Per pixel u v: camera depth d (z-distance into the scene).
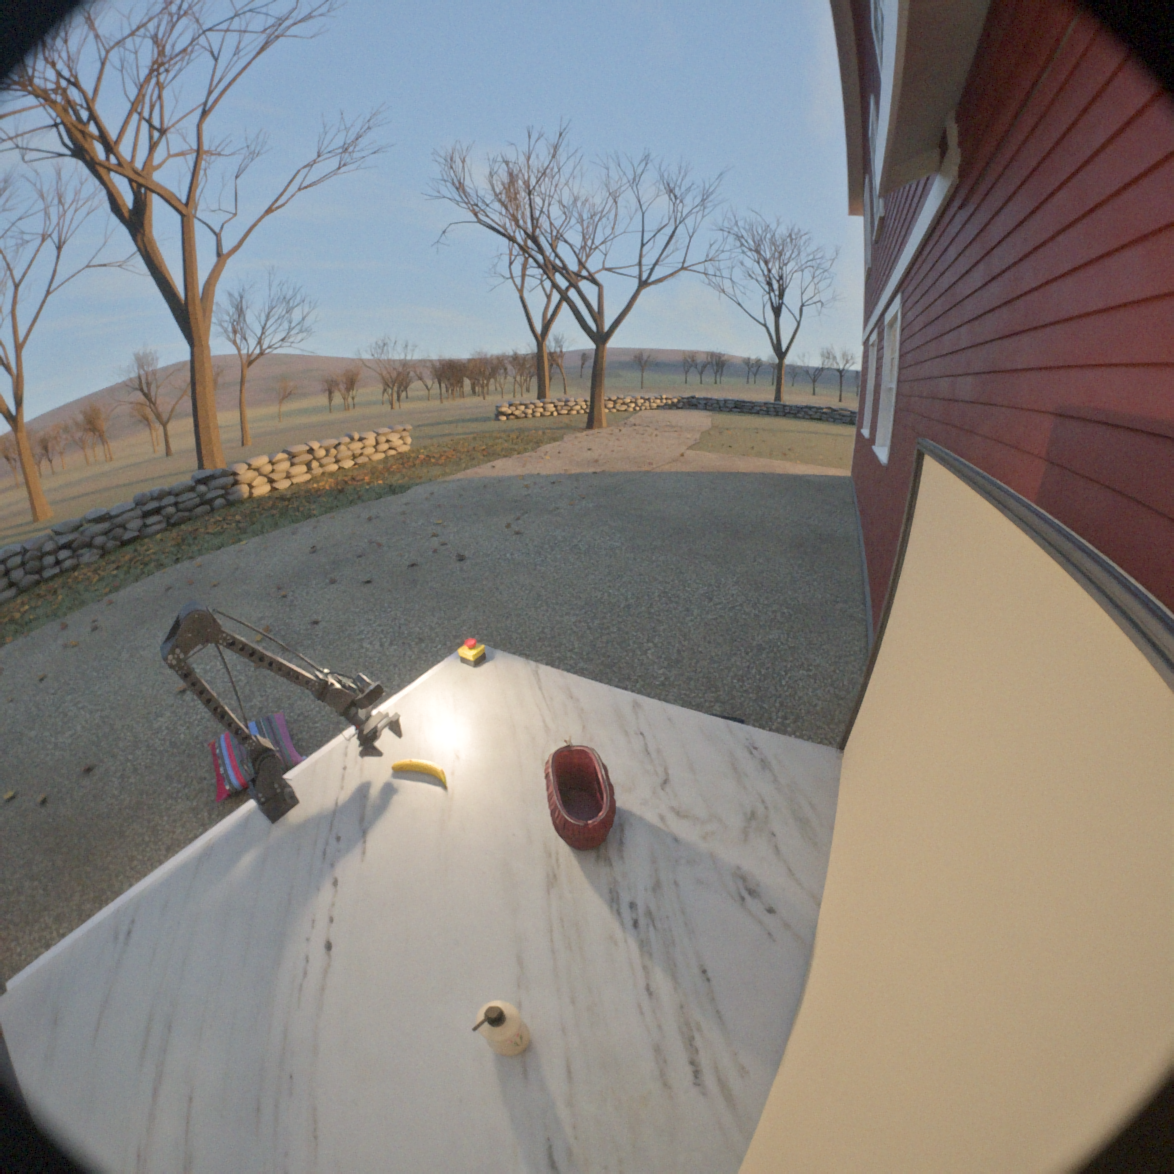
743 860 0.874
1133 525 0.387
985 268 0.961
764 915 0.748
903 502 2.421
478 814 1.017
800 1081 0.367
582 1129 0.414
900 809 0.513
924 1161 0.103
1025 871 0.193
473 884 0.843
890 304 3.358
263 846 0.862
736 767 1.129
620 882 0.850
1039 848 0.188
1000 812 0.258
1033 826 0.205
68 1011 0.336
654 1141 0.390
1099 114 0.215
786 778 1.076
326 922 0.721
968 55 0.545
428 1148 0.366
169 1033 0.411
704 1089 0.461
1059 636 0.237
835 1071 0.302
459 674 1.542
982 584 0.416
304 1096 0.400
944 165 1.083
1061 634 0.235
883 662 0.906
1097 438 0.484
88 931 0.517
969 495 0.495
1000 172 0.676
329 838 0.915
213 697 0.804
